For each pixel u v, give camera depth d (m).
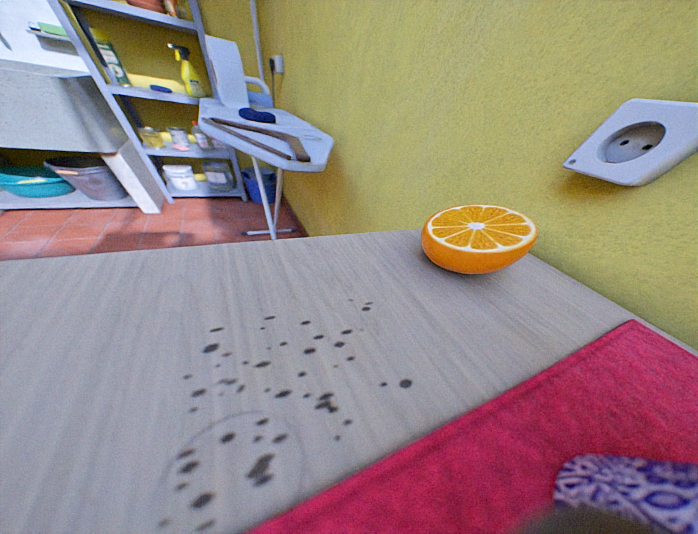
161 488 0.090
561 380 0.153
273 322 0.158
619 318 0.224
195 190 1.763
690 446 0.131
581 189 0.259
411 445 0.110
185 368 0.126
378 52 0.498
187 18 1.125
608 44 0.217
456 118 0.373
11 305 0.139
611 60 0.217
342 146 0.764
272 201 1.969
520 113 0.293
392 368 0.145
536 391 0.143
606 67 0.221
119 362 0.123
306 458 0.104
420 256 0.258
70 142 1.098
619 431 0.132
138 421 0.105
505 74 0.297
